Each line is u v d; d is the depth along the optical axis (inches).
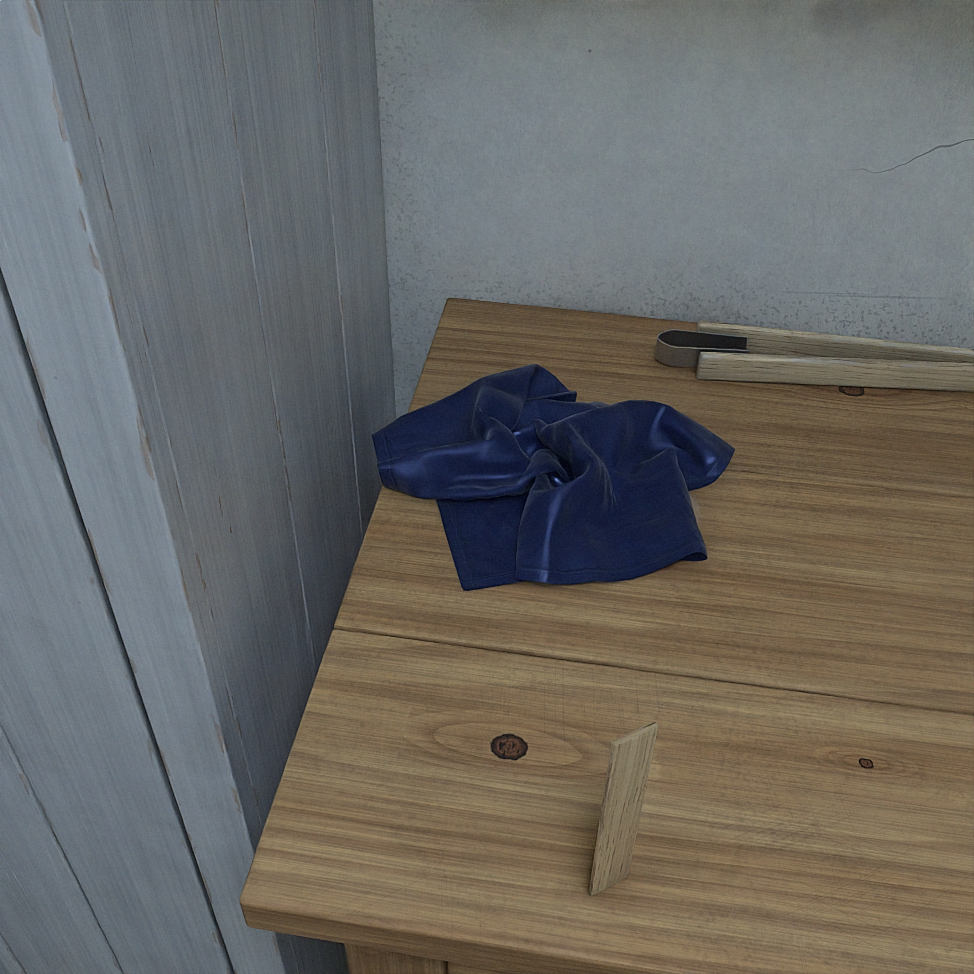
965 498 30.02
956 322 34.73
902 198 32.30
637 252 34.92
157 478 20.10
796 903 21.40
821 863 22.03
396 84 32.48
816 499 29.90
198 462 22.04
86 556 21.87
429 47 31.58
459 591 27.28
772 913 21.25
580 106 32.03
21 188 16.27
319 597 32.86
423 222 35.44
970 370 32.92
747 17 29.62
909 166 31.63
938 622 26.73
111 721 25.79
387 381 38.69
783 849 22.25
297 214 26.43
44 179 16.10
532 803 22.96
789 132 31.54
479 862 21.97
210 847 29.19
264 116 23.38
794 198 32.86
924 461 31.12
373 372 36.37
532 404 31.64
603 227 34.53
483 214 34.90
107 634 23.48
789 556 28.31
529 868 21.88
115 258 17.46
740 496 29.95
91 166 16.34
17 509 21.21
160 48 18.15
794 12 29.33
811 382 33.52
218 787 27.01
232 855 29.29
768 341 34.32
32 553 22.04
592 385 33.50
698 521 29.21
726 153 32.27
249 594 26.25
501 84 31.97
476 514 29.23
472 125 32.96
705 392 33.32
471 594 27.21
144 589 22.22
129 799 28.17
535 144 33.04
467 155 33.64
